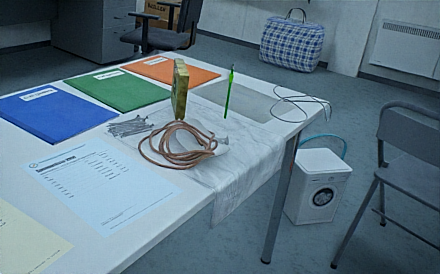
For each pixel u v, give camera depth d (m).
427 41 3.545
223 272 1.597
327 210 1.903
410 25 3.596
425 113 1.291
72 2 3.713
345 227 1.914
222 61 4.172
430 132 1.290
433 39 3.513
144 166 0.931
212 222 0.900
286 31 4.023
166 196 0.837
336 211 2.021
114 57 3.772
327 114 3.140
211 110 1.255
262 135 1.129
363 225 1.939
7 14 3.483
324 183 1.819
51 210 0.768
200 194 0.855
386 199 2.155
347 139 2.771
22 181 0.843
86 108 1.180
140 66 1.568
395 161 1.633
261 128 1.170
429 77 3.603
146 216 0.776
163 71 1.538
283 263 1.669
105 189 0.841
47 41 4.100
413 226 1.966
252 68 4.044
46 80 3.276
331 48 4.184
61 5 3.824
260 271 1.618
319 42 3.933
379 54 3.811
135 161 0.948
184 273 1.575
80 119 1.113
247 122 1.198
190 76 1.513
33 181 0.846
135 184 0.866
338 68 4.144
